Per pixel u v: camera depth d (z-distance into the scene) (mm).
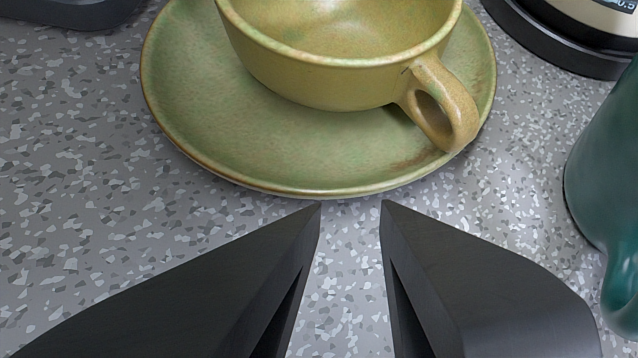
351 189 201
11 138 182
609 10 289
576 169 241
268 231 98
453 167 244
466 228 228
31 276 163
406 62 194
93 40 214
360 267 201
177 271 77
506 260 89
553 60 308
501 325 68
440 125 217
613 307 192
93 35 215
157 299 68
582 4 288
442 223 109
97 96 201
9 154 179
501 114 274
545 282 81
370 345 187
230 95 214
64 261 168
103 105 200
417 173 216
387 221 118
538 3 300
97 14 207
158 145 199
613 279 210
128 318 63
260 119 213
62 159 184
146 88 193
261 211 200
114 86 206
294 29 238
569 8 293
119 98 204
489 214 236
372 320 192
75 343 56
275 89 196
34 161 181
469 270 85
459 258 90
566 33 306
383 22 260
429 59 201
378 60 186
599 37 304
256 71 190
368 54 251
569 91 304
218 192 198
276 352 91
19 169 178
